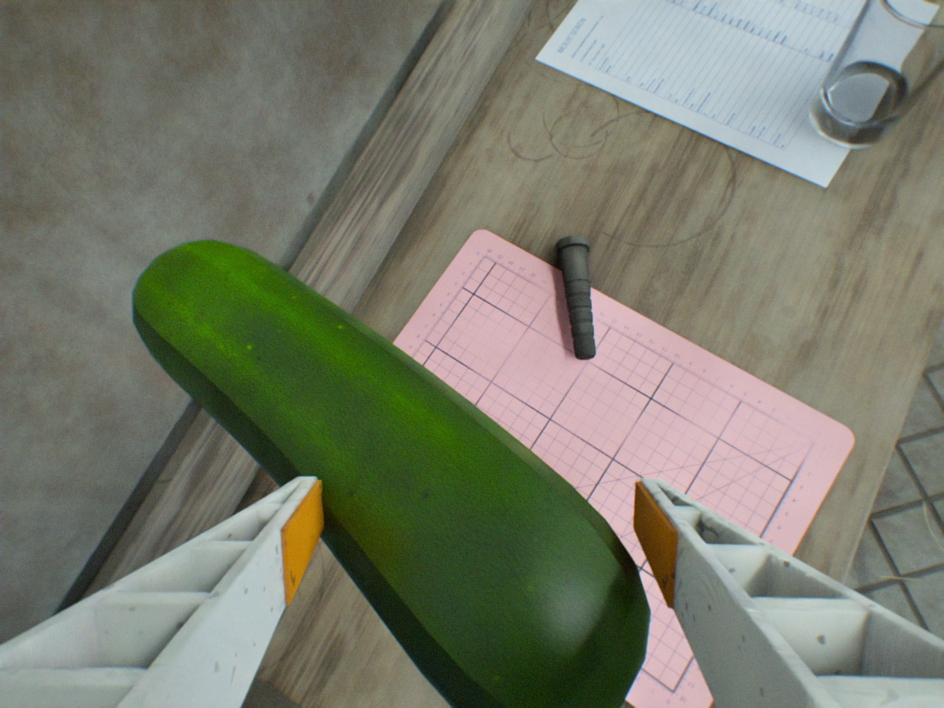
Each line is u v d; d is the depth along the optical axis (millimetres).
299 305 150
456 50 465
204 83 303
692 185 484
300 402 135
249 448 146
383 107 451
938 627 1107
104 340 315
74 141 259
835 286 445
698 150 492
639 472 424
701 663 92
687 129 499
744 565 94
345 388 134
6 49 224
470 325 473
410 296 491
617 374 446
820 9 512
